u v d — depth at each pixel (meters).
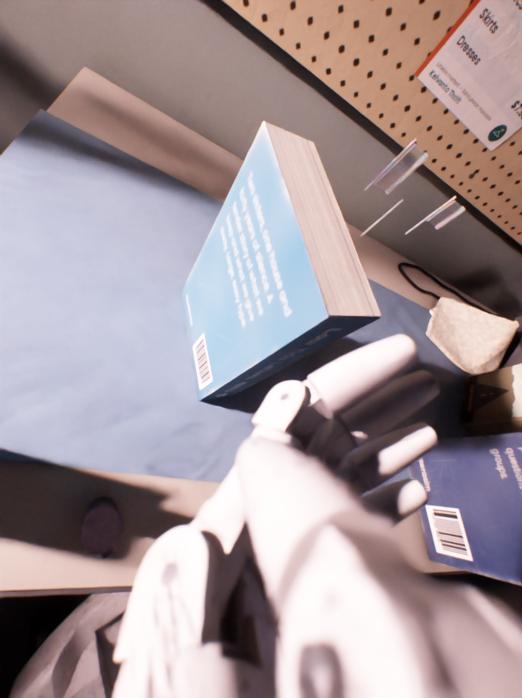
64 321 0.270
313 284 0.140
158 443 0.270
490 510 0.323
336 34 0.345
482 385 0.548
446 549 0.357
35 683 0.511
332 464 0.088
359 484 0.093
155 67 0.408
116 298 0.302
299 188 0.161
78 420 0.246
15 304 0.256
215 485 0.282
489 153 0.445
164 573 0.051
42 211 0.298
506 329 0.577
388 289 0.577
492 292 0.765
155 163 0.401
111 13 0.363
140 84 0.428
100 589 0.215
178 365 0.308
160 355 0.302
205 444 0.291
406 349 0.073
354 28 0.339
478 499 0.334
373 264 0.588
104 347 0.278
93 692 0.534
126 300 0.306
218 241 0.237
